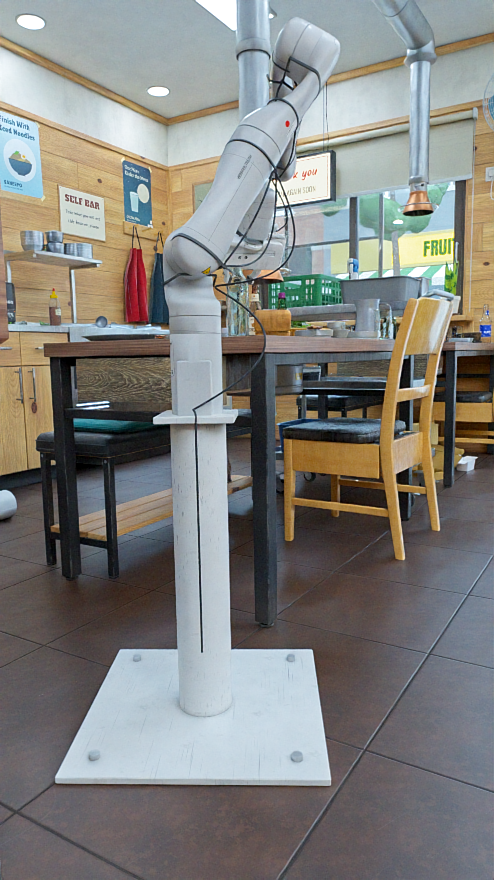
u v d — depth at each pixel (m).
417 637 1.498
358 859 0.844
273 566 1.552
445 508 2.723
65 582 1.906
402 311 2.679
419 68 3.475
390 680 1.303
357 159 4.372
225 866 0.837
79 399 1.786
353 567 1.994
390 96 4.226
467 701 1.220
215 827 0.906
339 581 1.874
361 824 0.907
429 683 1.289
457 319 3.961
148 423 2.056
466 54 3.954
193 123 5.049
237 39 2.003
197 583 1.128
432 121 4.049
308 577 1.912
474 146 3.961
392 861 0.840
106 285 4.685
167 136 5.193
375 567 1.991
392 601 1.717
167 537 2.360
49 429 3.415
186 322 1.074
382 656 1.407
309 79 1.094
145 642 1.496
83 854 0.861
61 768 1.023
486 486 3.149
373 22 3.688
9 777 1.022
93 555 2.161
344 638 1.499
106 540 1.925
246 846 0.870
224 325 5.123
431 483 2.378
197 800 0.962
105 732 1.119
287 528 2.287
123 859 0.851
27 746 1.103
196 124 5.035
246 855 0.854
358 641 1.482
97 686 1.300
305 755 1.045
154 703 1.210
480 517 2.566
